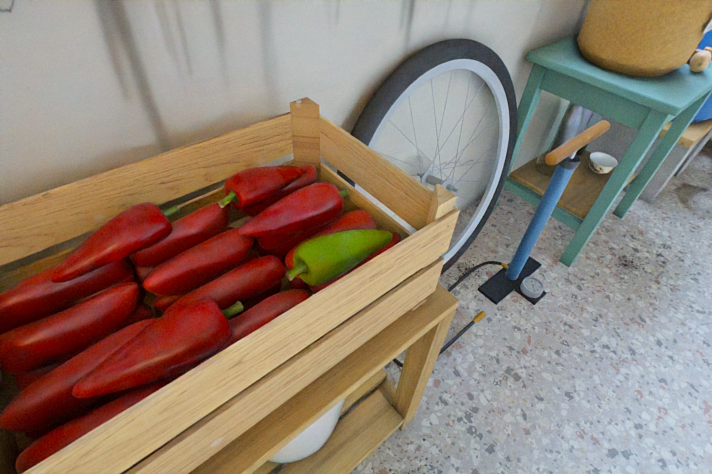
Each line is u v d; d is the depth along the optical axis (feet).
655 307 3.808
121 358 1.146
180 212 1.907
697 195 5.132
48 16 1.365
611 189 3.452
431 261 1.699
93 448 0.924
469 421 2.968
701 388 3.238
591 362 3.361
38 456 1.072
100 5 1.437
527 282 3.830
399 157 3.228
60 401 1.187
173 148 1.928
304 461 2.523
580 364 3.343
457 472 2.721
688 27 2.827
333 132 1.957
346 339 1.528
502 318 3.639
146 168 1.673
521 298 3.813
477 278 3.966
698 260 4.288
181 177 1.804
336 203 1.676
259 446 1.411
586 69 3.208
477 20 2.884
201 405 1.121
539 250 4.287
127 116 1.711
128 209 1.576
